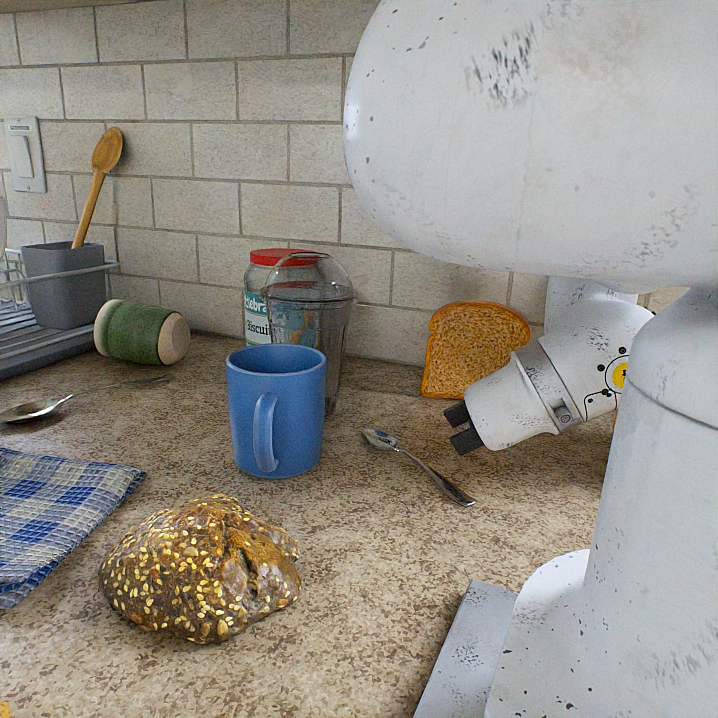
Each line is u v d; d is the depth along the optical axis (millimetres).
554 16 118
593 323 420
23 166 872
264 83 706
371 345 756
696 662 148
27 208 906
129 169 815
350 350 769
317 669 281
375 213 155
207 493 431
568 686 176
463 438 453
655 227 125
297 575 332
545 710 168
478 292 684
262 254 657
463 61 123
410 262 704
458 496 436
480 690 258
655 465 150
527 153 123
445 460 497
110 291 817
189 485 441
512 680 178
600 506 184
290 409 430
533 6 120
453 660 274
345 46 658
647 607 157
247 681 273
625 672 166
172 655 286
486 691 258
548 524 409
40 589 327
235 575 302
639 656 161
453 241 147
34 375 657
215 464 474
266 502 422
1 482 419
